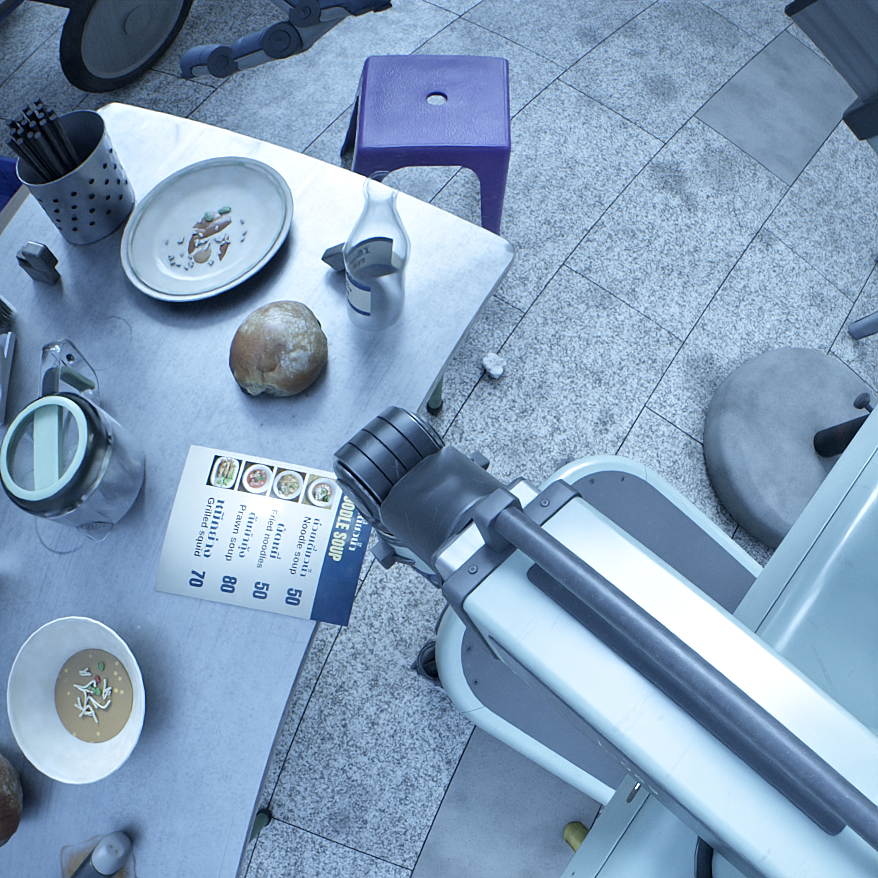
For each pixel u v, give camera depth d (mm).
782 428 1180
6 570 394
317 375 496
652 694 296
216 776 545
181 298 397
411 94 576
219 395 463
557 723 960
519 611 301
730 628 303
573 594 300
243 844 570
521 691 926
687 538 987
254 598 528
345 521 552
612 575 306
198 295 405
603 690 295
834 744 295
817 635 412
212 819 550
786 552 450
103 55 353
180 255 388
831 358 1210
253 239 420
